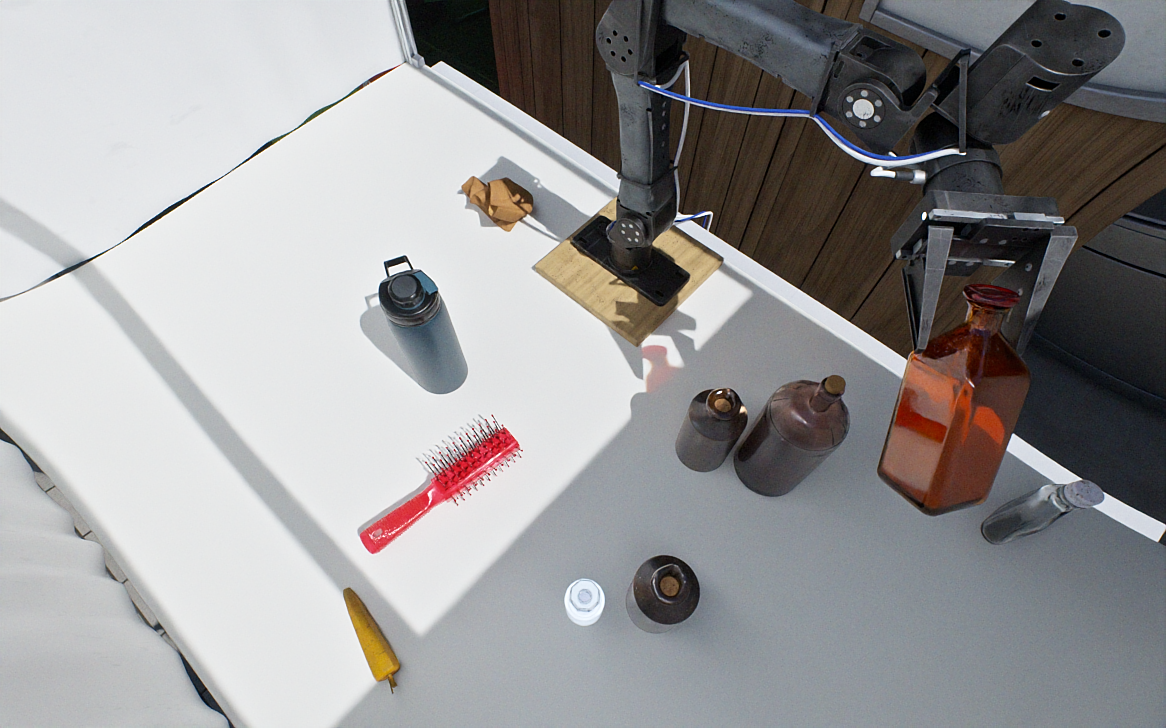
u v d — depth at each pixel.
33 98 0.834
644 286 0.917
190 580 0.742
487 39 2.677
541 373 0.879
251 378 0.873
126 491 0.794
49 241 0.927
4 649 0.544
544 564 0.755
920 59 0.490
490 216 1.006
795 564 0.757
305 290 0.945
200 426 0.838
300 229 1.001
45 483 1.732
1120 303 1.689
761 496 0.797
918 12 0.992
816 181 1.395
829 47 0.490
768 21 0.509
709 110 1.464
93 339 0.904
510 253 0.980
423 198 1.033
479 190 1.014
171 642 1.535
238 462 0.815
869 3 1.021
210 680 0.690
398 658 0.706
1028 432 1.818
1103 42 0.418
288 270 0.962
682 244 0.966
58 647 0.574
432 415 0.848
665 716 0.680
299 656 0.705
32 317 0.921
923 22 0.997
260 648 0.708
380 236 0.994
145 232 1.001
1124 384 1.846
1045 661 0.705
